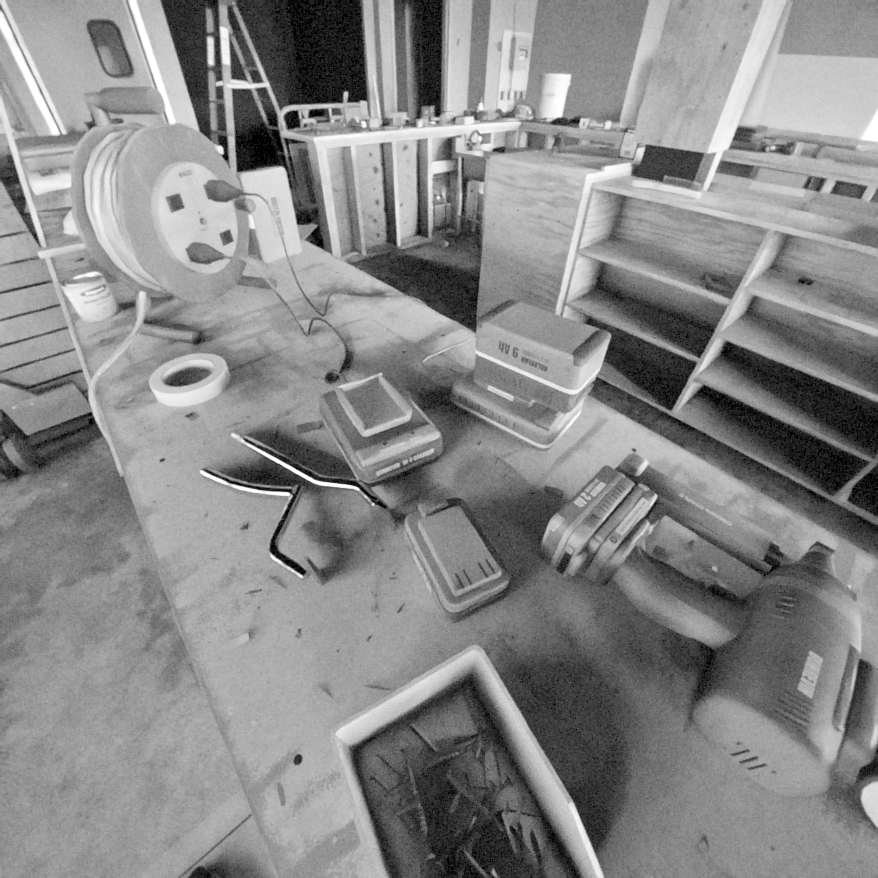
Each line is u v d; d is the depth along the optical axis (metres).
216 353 0.698
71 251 1.064
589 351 0.438
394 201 3.529
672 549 0.426
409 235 3.973
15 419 1.749
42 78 3.062
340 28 4.733
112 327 0.764
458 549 0.372
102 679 1.142
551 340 0.455
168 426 0.557
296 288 0.900
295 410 0.586
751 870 0.249
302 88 5.864
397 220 3.639
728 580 0.400
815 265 1.480
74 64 3.142
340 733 0.243
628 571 0.353
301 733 0.303
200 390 0.586
